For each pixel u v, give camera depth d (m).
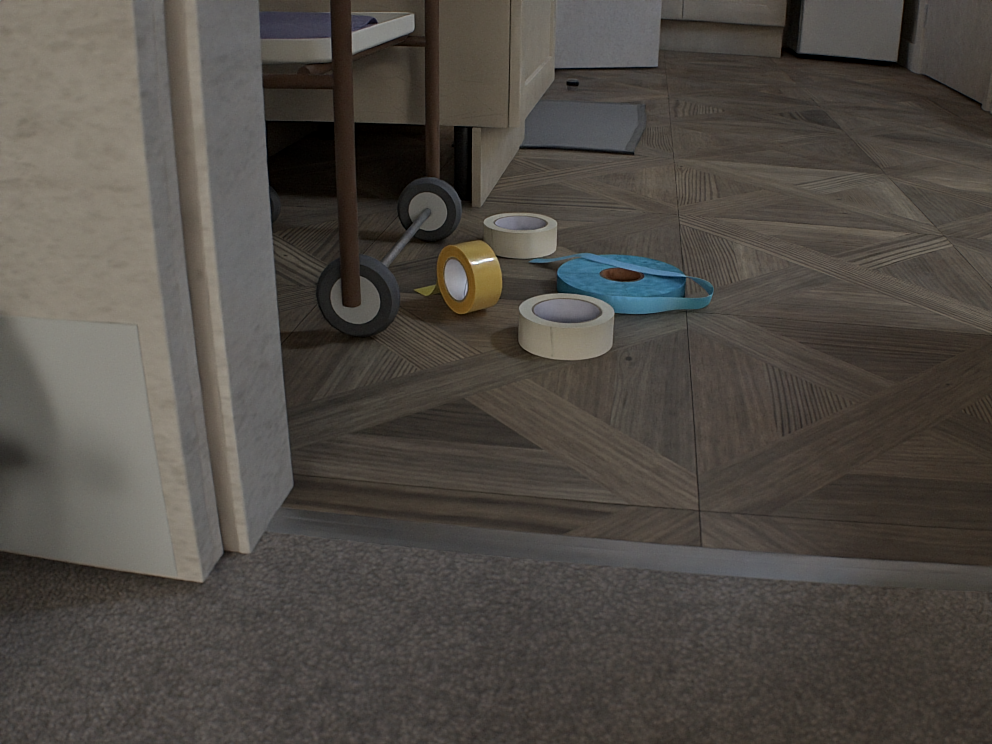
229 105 0.636
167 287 0.604
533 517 0.797
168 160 0.589
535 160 2.023
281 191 1.758
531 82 1.722
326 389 1.007
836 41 4.063
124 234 0.583
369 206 1.666
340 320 1.121
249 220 0.690
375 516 0.792
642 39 3.469
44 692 0.584
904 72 3.936
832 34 4.054
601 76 3.287
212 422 0.694
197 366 0.658
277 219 1.587
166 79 0.575
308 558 0.736
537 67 1.861
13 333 0.622
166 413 0.632
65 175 0.572
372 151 2.082
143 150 0.559
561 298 1.156
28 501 0.681
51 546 0.695
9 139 0.567
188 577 0.688
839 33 4.047
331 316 1.120
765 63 3.890
